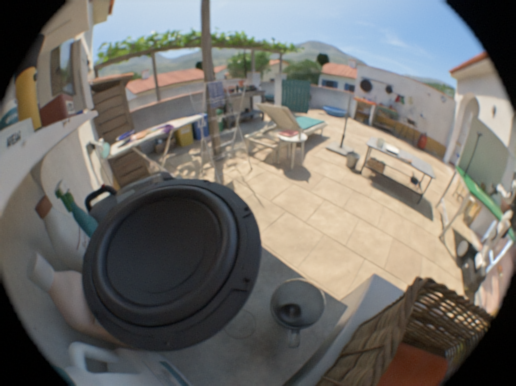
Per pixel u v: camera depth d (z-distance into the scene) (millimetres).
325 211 1667
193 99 3188
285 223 1565
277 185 2035
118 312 112
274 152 2368
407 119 3283
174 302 140
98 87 1158
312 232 1466
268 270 357
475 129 609
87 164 677
